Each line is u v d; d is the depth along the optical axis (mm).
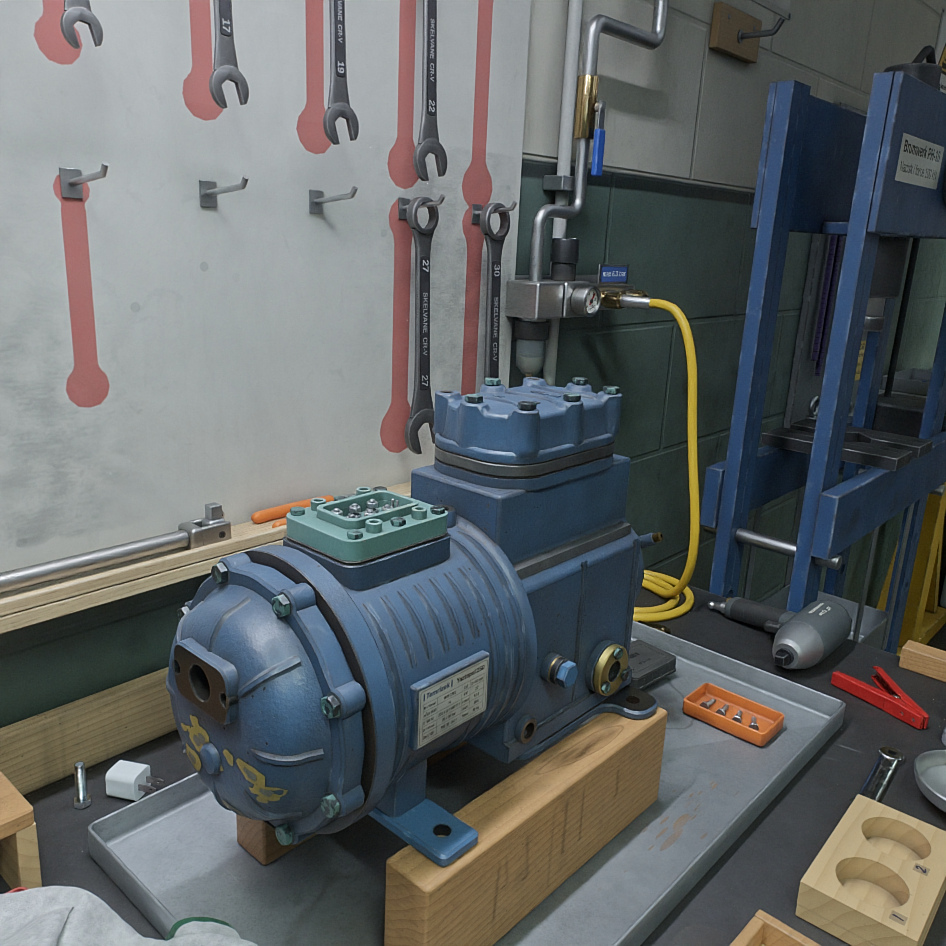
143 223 784
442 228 1067
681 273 1569
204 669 536
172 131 786
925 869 722
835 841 750
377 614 568
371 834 774
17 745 793
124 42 738
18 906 640
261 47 834
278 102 860
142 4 743
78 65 715
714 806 836
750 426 1334
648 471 1640
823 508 1250
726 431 1864
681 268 1565
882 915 671
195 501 887
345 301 977
